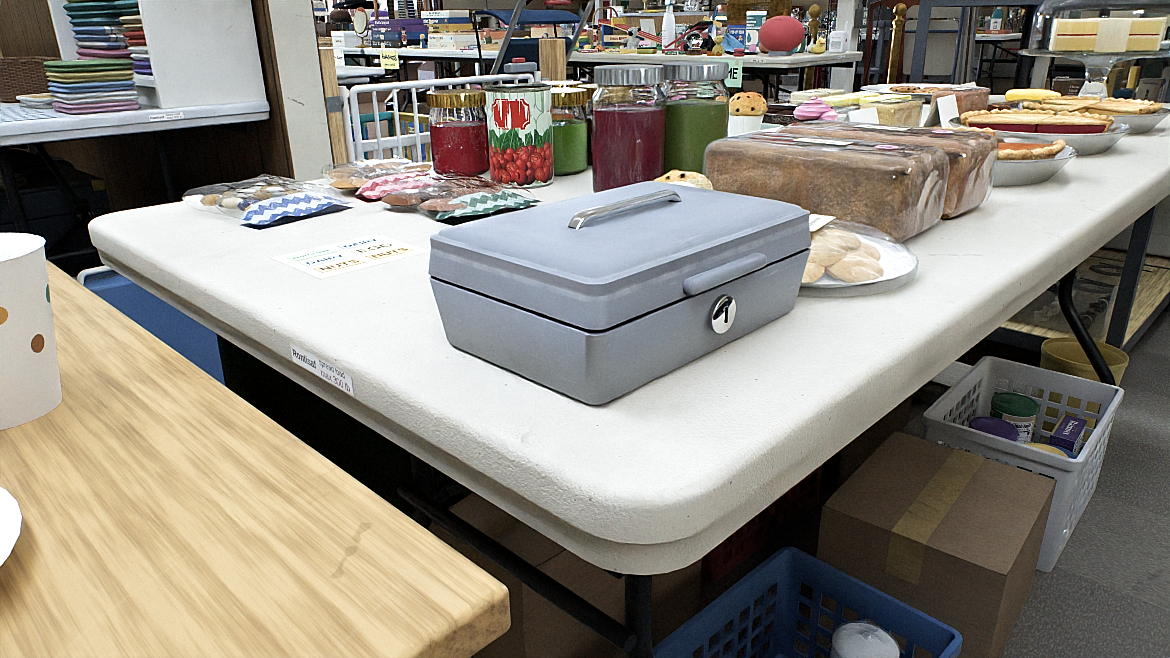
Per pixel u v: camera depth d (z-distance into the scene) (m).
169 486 0.364
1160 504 1.563
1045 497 1.209
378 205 0.825
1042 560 1.373
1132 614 1.280
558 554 1.010
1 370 0.407
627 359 0.386
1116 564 1.396
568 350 0.380
